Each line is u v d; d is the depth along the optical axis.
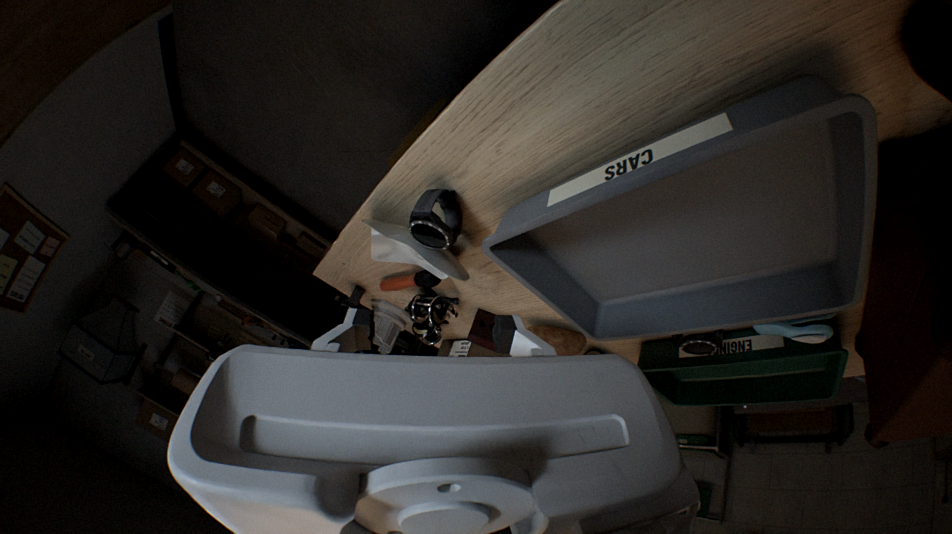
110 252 1.525
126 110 1.036
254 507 0.062
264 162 1.861
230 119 1.549
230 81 1.272
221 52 1.105
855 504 0.702
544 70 0.188
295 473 0.069
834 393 0.299
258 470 0.067
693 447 1.261
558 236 0.330
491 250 0.304
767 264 0.245
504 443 0.103
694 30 0.129
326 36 0.981
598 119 0.206
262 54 1.096
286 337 2.184
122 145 1.160
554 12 0.152
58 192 0.802
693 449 1.259
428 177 0.320
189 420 0.075
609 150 0.225
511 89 0.209
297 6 0.873
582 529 0.085
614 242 0.307
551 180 0.272
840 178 0.136
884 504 0.572
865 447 0.802
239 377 0.102
